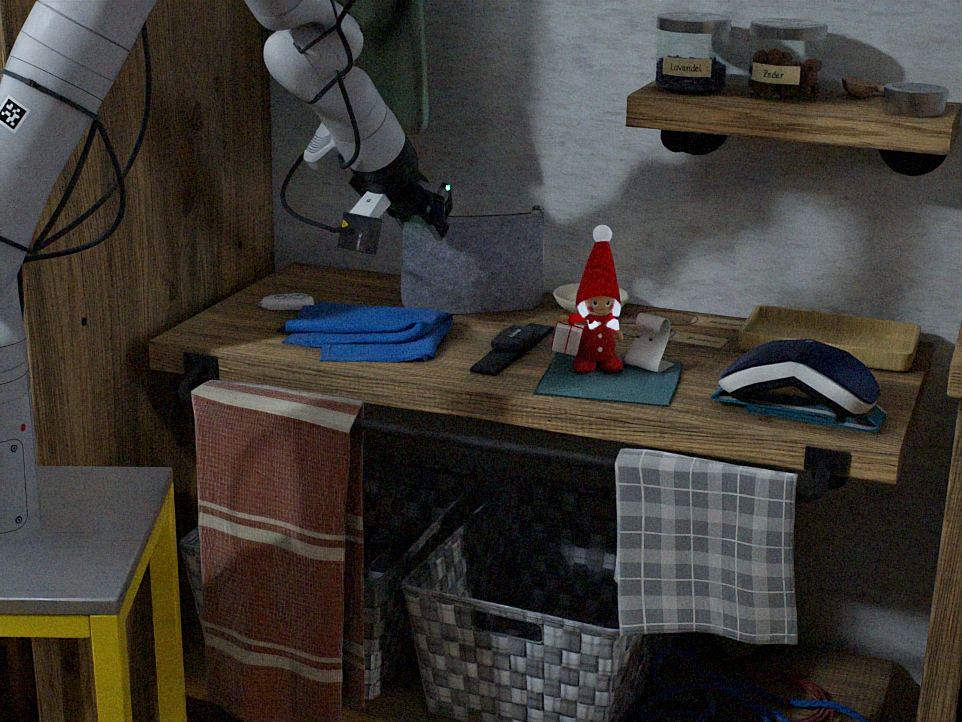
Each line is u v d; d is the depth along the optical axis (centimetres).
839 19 179.4
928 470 192.4
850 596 201.4
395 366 174.2
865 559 199.0
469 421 213.3
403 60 194.6
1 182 134.5
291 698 182.0
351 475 171.9
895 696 203.5
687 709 187.4
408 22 193.4
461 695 183.6
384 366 174.1
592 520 208.3
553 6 191.0
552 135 196.2
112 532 149.1
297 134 209.0
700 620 158.8
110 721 140.6
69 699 181.4
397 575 186.2
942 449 190.9
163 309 189.7
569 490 208.6
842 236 187.1
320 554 172.7
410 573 183.2
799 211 188.1
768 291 192.6
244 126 202.6
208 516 178.2
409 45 193.6
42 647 178.2
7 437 143.3
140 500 156.1
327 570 173.2
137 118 178.6
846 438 156.4
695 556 157.1
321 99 164.2
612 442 206.6
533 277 193.9
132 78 176.5
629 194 195.1
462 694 183.5
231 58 197.0
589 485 209.8
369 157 172.5
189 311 195.7
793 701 189.3
